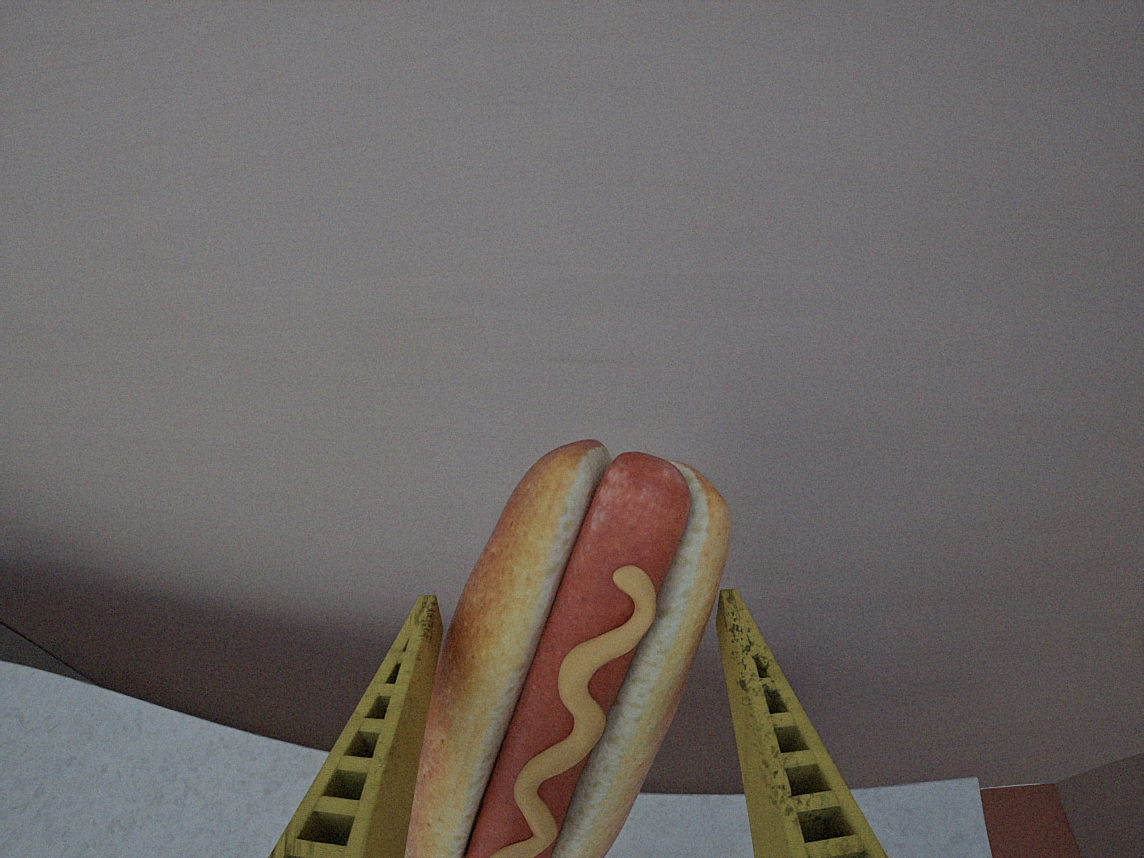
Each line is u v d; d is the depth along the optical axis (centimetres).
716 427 34.0
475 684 13.2
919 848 28.1
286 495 43.2
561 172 24.6
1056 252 23.6
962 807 29.2
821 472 35.7
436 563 47.3
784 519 39.2
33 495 50.9
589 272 27.9
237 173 25.4
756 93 21.3
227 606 60.5
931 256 25.0
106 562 59.0
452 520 42.8
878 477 35.5
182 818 31.5
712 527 12.9
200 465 42.1
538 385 33.1
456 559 46.5
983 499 36.1
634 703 13.1
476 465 38.3
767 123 22.1
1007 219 23.0
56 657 102.9
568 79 21.8
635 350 30.8
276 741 35.4
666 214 25.5
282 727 98.3
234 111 23.2
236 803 32.4
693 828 31.0
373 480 40.6
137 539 53.0
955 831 28.3
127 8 19.8
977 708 64.1
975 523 37.9
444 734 13.6
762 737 10.4
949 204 23.1
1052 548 39.4
